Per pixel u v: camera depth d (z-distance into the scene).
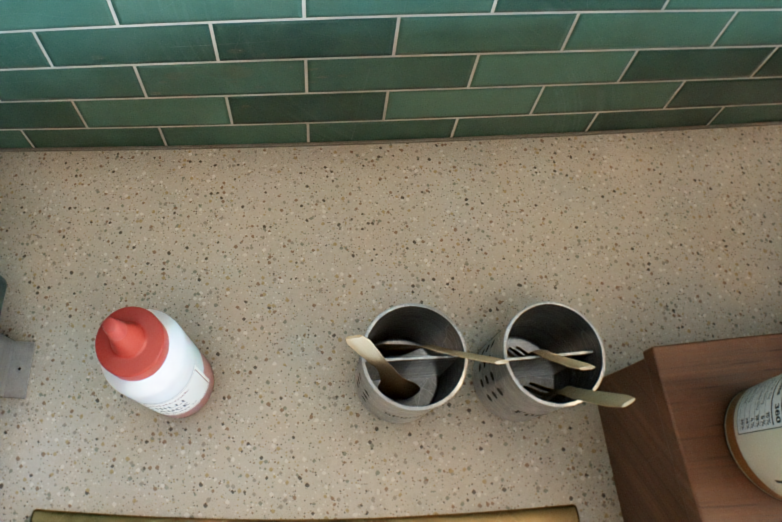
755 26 0.468
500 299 0.508
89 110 0.568
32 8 0.453
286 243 0.553
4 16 0.460
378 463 0.434
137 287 0.532
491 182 0.579
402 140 0.610
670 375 0.352
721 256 0.513
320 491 0.424
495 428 0.443
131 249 0.555
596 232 0.539
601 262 0.521
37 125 0.590
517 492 0.413
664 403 0.346
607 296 0.501
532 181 0.577
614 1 0.447
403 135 0.606
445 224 0.555
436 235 0.549
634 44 0.489
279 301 0.519
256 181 0.594
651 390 0.369
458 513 0.408
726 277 0.501
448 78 0.528
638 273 0.511
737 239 0.522
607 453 0.424
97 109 0.566
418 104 0.561
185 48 0.494
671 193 0.557
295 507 0.417
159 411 0.420
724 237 0.524
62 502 0.423
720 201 0.547
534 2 0.449
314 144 0.612
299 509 0.416
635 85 0.538
